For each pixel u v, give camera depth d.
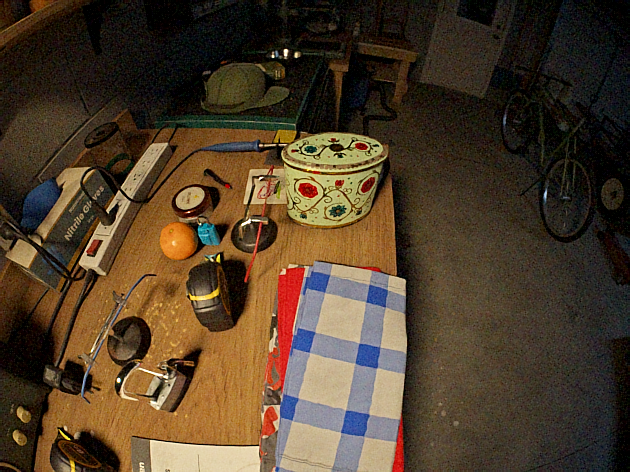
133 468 0.210
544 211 1.699
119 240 0.393
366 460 0.239
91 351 0.239
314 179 0.350
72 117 0.399
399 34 2.408
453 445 0.915
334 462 0.238
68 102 0.373
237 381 0.297
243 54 1.022
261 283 0.376
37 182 0.347
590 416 0.864
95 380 0.269
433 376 1.108
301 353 0.310
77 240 0.367
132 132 0.596
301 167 0.335
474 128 2.446
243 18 1.091
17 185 0.295
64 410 0.231
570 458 0.745
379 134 2.189
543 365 1.101
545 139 2.304
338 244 0.420
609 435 0.737
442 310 1.303
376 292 0.361
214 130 0.597
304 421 0.264
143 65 0.575
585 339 1.163
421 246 1.531
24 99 0.254
